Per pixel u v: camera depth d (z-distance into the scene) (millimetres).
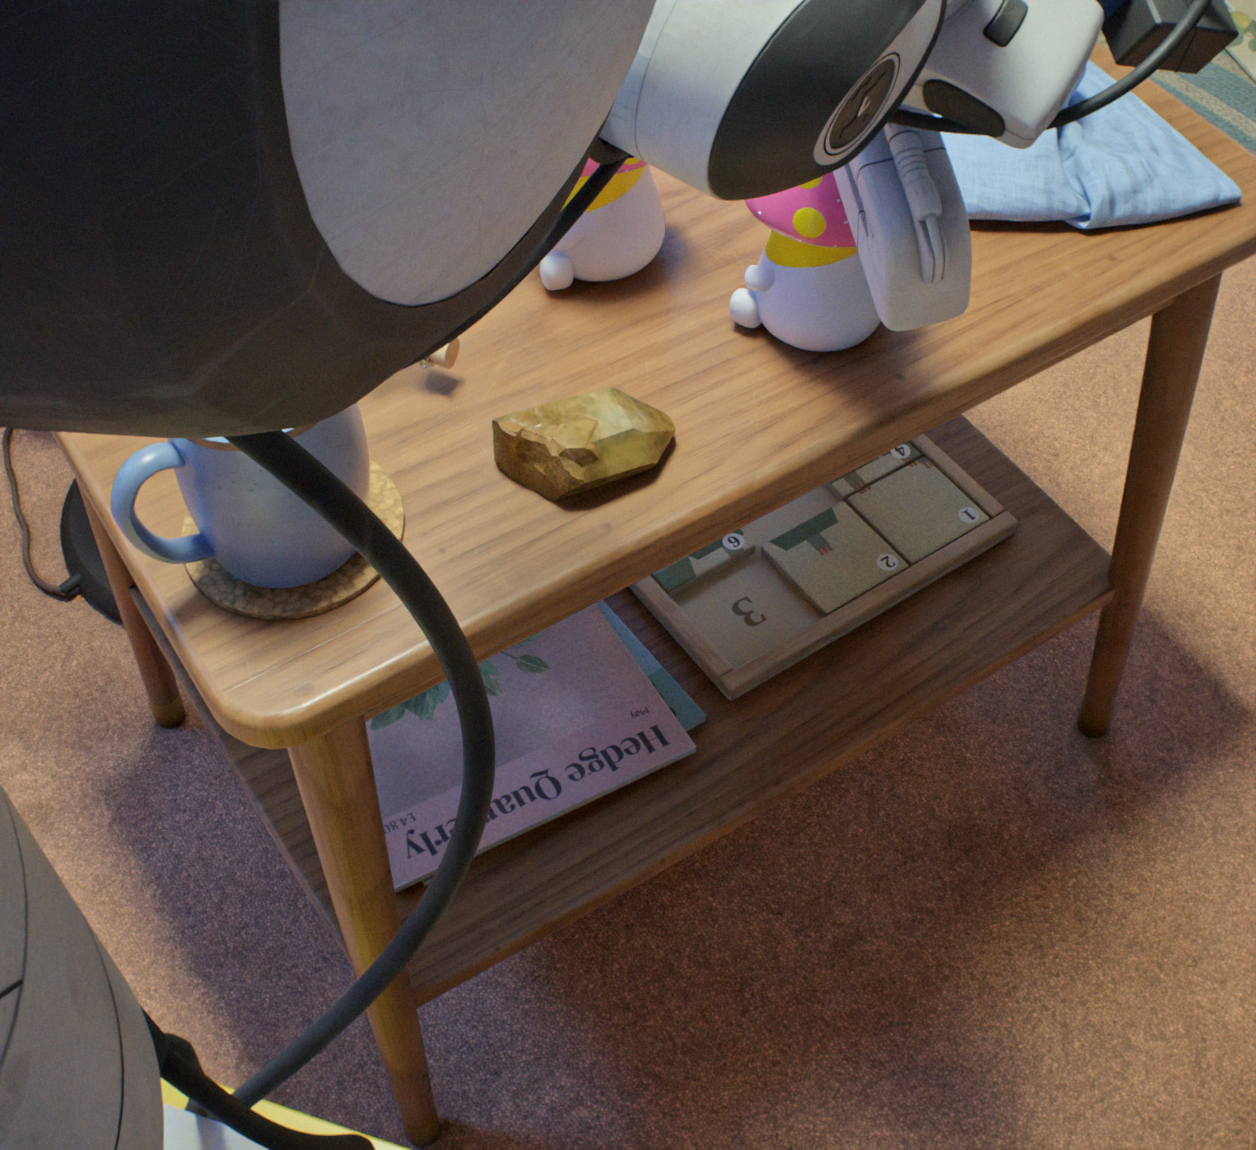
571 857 1039
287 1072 395
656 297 845
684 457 777
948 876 1222
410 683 719
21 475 1497
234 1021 1162
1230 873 1211
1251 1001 1144
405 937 363
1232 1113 1091
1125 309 847
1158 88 958
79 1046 224
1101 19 588
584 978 1180
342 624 722
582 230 822
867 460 875
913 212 614
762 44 465
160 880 1234
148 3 96
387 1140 1105
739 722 1097
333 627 721
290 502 680
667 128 489
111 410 125
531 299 846
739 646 1128
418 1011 1166
